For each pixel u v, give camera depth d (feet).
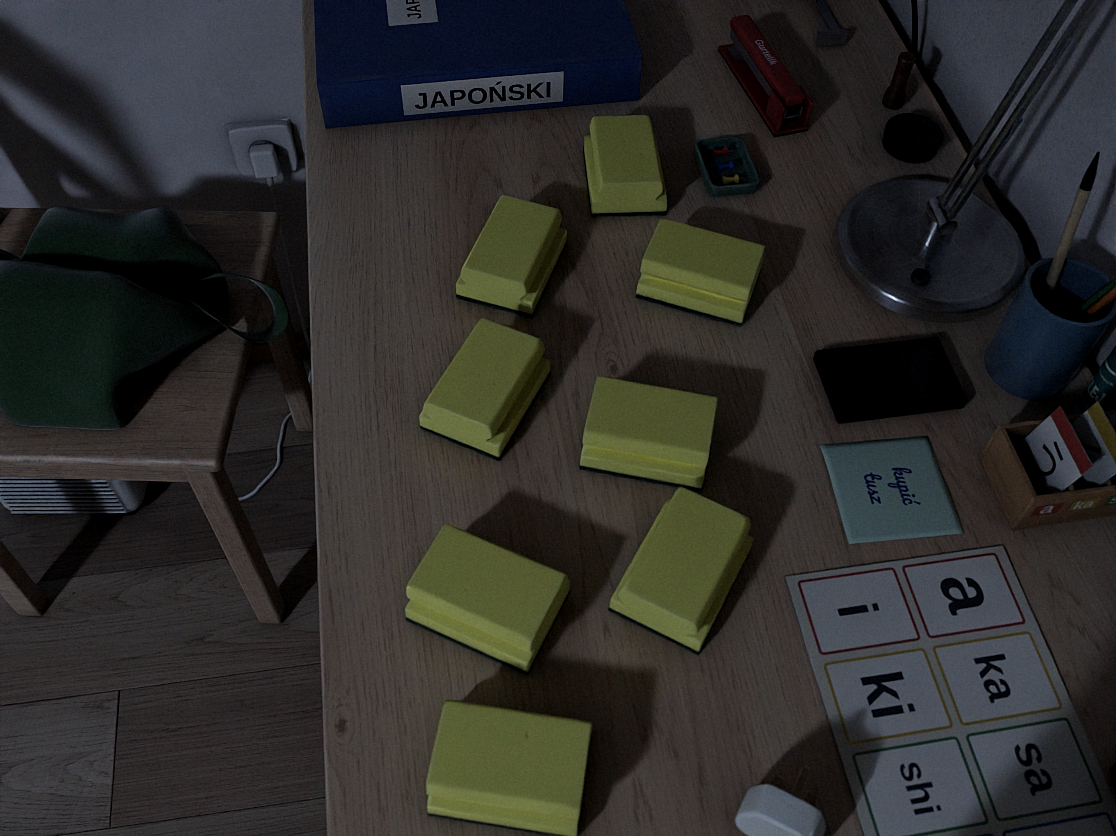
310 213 3.217
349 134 3.431
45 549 5.249
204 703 4.810
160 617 5.051
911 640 2.434
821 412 2.816
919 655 2.413
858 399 2.794
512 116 3.497
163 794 4.569
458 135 3.437
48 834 4.457
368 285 3.050
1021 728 2.316
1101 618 2.480
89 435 3.875
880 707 2.340
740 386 2.862
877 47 3.759
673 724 2.317
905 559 2.557
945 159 3.416
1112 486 2.521
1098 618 2.480
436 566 2.381
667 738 2.299
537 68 3.387
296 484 5.498
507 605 2.329
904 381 2.832
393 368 2.876
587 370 2.884
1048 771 2.261
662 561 2.398
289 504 5.427
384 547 2.558
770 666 2.399
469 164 3.356
